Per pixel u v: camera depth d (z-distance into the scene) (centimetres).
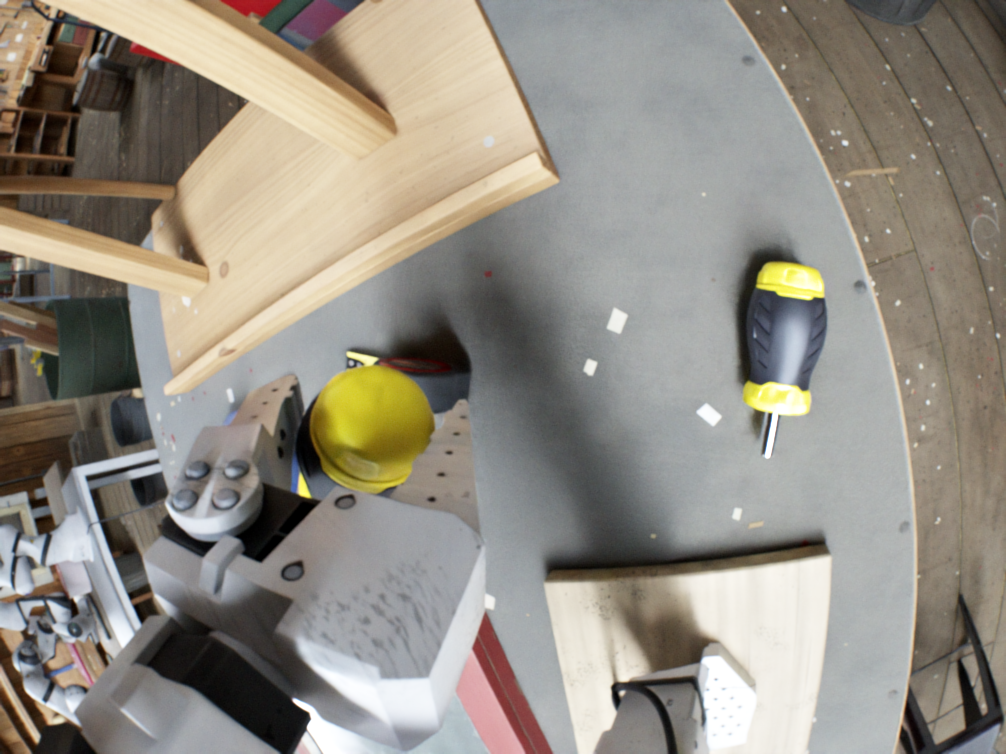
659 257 26.5
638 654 27.3
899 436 21.1
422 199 30.7
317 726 46.9
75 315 166.0
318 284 33.3
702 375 26.1
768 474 24.9
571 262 28.8
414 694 6.4
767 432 22.8
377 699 6.0
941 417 79.9
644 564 28.6
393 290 34.5
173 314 46.5
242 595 7.0
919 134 73.7
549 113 28.2
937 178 73.5
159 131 206.7
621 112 26.2
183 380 43.7
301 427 13.8
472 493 10.7
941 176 72.8
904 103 73.8
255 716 5.7
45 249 27.0
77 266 31.1
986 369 72.6
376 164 32.0
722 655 23.8
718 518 26.3
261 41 20.0
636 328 27.5
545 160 26.4
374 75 31.5
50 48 231.8
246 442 10.2
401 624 6.7
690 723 17.4
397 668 6.1
